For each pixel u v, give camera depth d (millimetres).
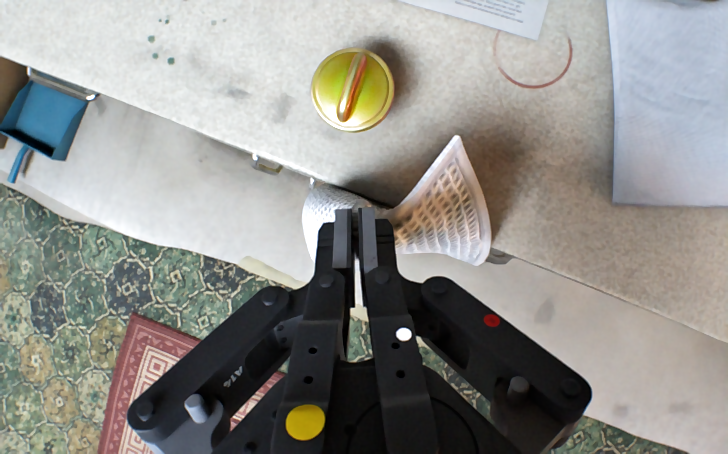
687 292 312
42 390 1171
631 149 307
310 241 375
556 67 314
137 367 1148
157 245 1148
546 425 118
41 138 1157
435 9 316
